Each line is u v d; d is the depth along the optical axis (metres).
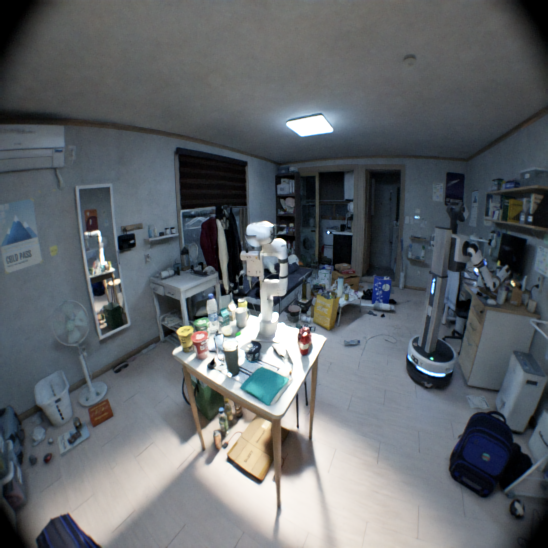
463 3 0.562
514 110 1.178
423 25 0.794
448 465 1.045
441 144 2.663
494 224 2.129
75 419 1.255
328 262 6.019
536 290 1.225
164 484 1.087
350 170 4.474
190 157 2.793
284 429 1.509
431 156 3.387
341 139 3.176
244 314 1.412
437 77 1.209
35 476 0.813
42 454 0.971
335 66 1.359
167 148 2.499
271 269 4.400
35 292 1.319
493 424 0.819
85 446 1.170
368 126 2.516
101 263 1.839
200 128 2.509
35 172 1.210
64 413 1.285
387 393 1.770
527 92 0.889
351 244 5.056
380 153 3.791
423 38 0.888
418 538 0.741
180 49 1.068
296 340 1.275
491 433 0.797
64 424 1.274
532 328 1.187
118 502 0.907
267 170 4.709
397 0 0.695
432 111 1.763
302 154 4.267
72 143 1.473
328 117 2.354
